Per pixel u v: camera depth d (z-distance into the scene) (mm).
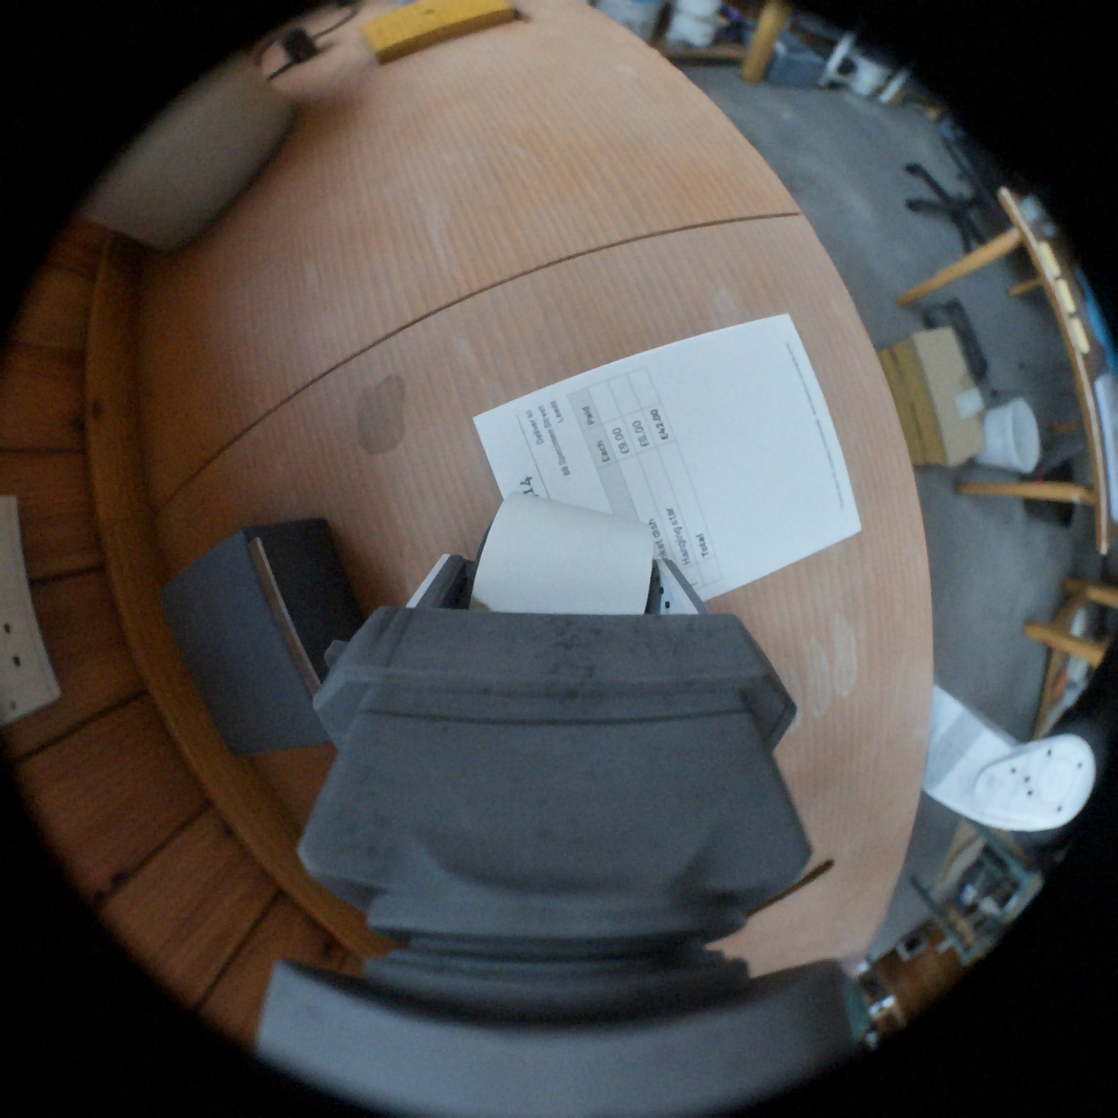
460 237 194
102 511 177
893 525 202
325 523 219
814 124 770
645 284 193
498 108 174
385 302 202
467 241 194
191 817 179
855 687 218
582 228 190
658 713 67
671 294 193
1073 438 825
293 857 240
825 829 237
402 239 195
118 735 148
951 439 757
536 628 85
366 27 127
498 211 190
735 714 65
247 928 155
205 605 157
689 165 176
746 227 181
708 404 201
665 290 193
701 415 202
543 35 151
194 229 182
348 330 206
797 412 197
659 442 205
